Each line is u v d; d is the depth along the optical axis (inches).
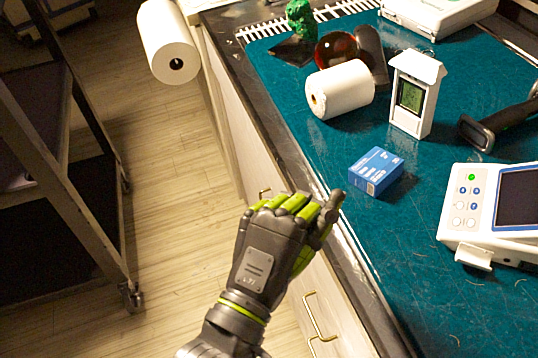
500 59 32.93
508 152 26.54
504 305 20.20
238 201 75.68
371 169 25.30
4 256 63.52
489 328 19.58
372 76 31.75
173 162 84.33
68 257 62.02
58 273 60.35
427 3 35.57
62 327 63.26
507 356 18.70
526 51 35.17
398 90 27.49
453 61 33.45
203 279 65.96
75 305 65.47
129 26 125.34
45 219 67.54
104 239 54.78
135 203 78.17
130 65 110.65
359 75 28.61
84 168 74.52
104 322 63.02
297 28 35.14
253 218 18.17
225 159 70.33
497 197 22.41
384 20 38.76
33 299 57.92
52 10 120.63
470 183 23.76
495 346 19.03
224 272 66.36
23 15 116.57
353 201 25.37
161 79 53.61
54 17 121.57
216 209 75.03
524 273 21.15
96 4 138.30
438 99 30.63
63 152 49.22
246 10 45.61
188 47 51.64
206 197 77.18
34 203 70.21
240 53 40.00
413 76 25.75
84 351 60.39
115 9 134.16
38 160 42.79
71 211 48.62
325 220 17.87
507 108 27.15
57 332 62.81
